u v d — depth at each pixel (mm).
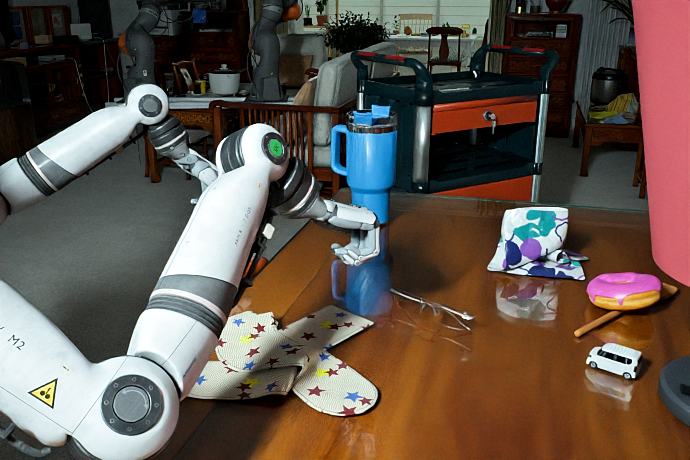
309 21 10662
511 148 3067
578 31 6256
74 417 518
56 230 3763
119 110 1057
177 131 1102
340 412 737
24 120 4921
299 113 3824
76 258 3366
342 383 792
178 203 4247
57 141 1040
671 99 599
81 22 7088
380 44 4910
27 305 543
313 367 825
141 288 3025
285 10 4638
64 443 537
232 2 6737
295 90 6083
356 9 10840
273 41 4266
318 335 903
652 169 666
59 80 6701
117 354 2472
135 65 4290
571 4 6196
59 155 1034
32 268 3243
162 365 582
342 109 3784
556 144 5908
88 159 1057
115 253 3431
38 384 514
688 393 731
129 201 4287
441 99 2545
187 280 614
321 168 3902
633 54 5296
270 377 793
